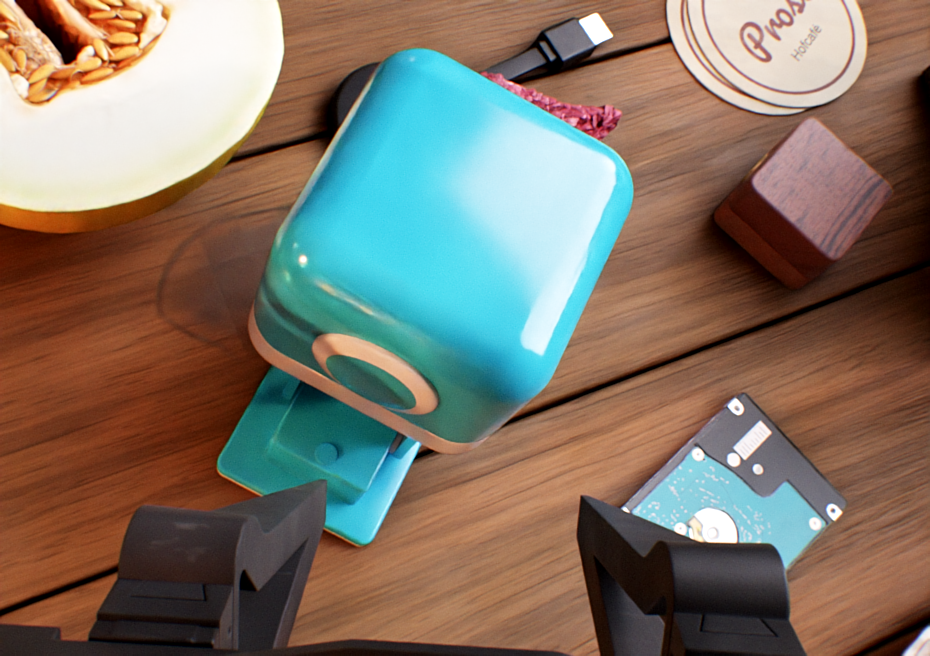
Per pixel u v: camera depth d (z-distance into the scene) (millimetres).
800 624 560
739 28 652
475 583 530
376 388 410
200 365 530
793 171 587
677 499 557
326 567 517
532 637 529
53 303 523
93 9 480
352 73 578
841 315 616
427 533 532
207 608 204
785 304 610
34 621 483
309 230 381
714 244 611
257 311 429
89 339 522
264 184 563
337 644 173
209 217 552
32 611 484
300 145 574
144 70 472
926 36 685
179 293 538
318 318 394
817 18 666
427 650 172
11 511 494
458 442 439
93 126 460
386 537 527
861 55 666
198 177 471
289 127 575
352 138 396
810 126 598
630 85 628
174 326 533
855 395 604
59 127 457
